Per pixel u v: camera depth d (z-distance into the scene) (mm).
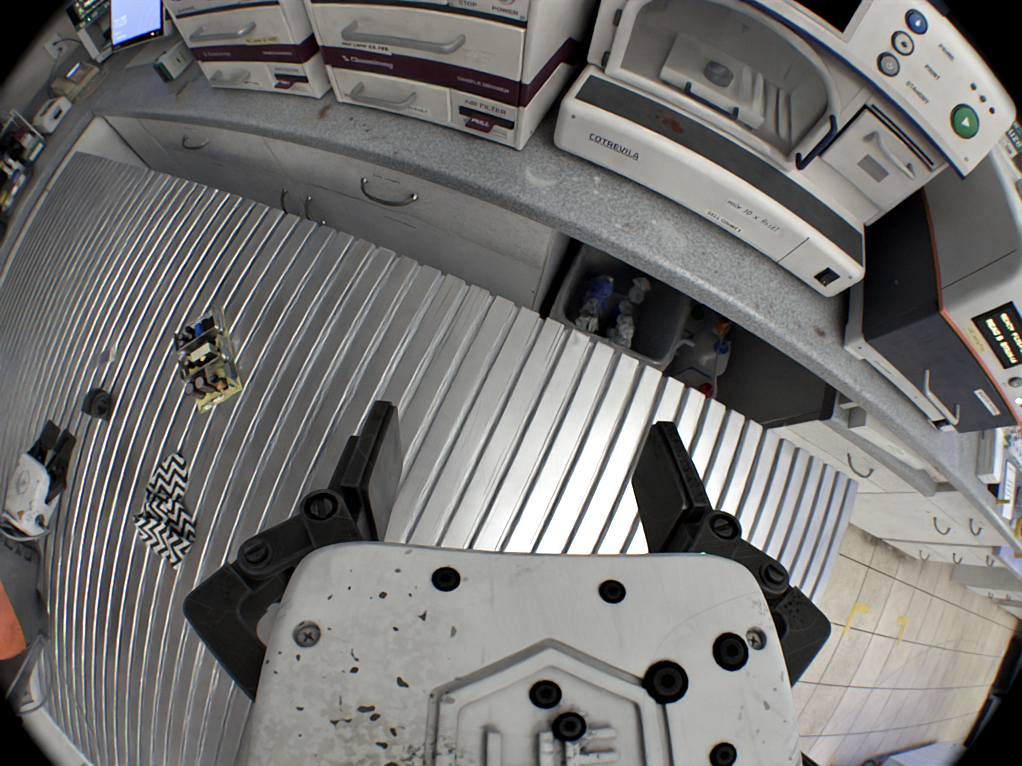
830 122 288
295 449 460
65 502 403
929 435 463
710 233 498
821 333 481
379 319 481
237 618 73
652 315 1278
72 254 486
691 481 111
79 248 489
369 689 51
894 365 413
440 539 450
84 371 447
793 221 398
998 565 650
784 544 453
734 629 62
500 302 491
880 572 1286
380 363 471
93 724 309
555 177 501
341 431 455
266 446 448
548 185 498
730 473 471
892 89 197
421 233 758
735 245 497
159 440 438
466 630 61
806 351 478
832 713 1137
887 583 1272
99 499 413
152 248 491
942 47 115
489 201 525
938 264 286
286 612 61
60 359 447
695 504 104
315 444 451
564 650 60
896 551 1304
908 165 269
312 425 455
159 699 357
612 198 499
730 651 57
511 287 821
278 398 458
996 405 289
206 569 412
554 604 67
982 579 998
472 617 64
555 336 486
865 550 1304
